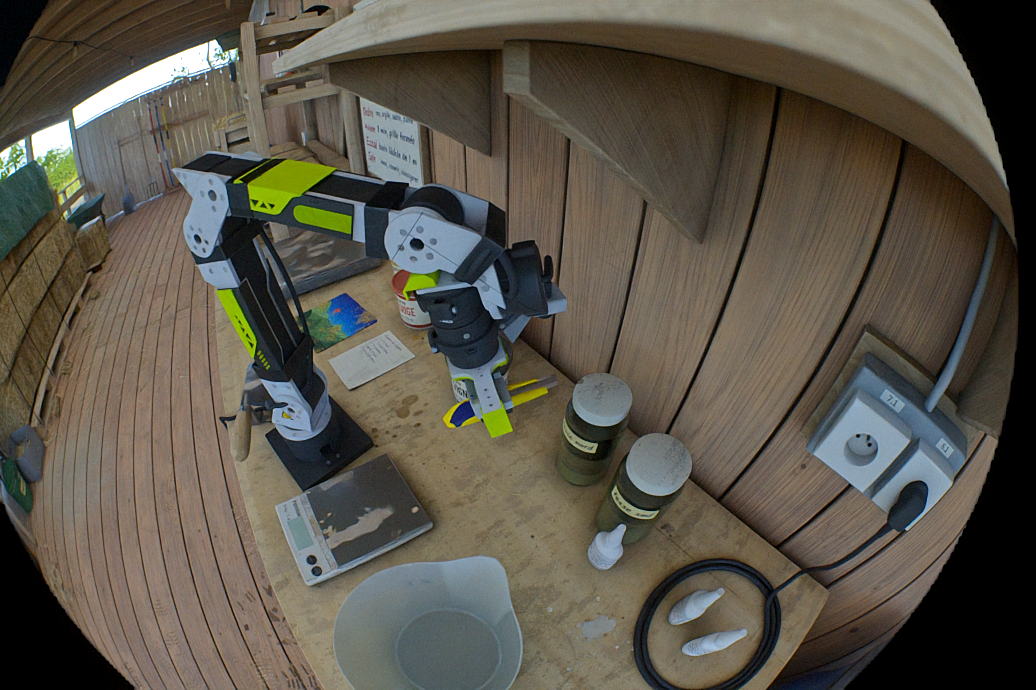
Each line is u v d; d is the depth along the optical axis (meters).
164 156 4.790
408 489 0.496
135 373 1.747
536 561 0.429
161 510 1.091
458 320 0.356
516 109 0.590
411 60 0.516
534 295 0.326
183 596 0.803
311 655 0.294
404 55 0.505
